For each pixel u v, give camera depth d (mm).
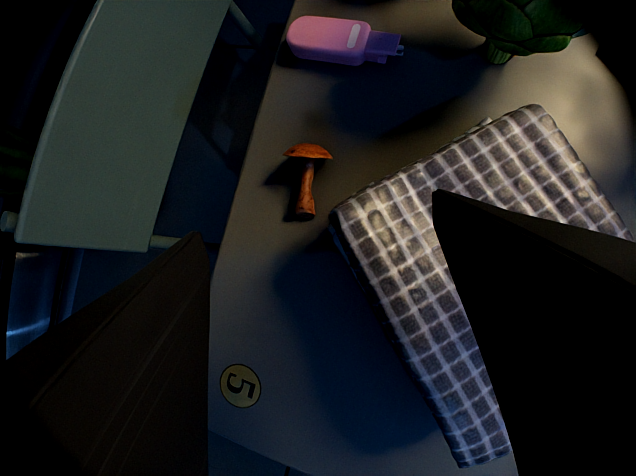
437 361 145
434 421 208
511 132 157
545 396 52
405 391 215
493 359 70
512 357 62
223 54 1147
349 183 237
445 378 143
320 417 228
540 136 152
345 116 242
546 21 124
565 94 203
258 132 259
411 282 153
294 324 238
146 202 341
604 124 194
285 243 245
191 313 77
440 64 227
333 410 226
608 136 193
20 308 1081
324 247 238
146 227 350
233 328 250
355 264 166
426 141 225
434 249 159
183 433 63
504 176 156
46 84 849
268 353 242
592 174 195
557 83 205
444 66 226
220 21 359
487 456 139
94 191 280
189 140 1148
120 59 264
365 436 219
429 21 231
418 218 164
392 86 235
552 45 138
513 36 144
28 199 226
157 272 66
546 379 52
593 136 196
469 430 138
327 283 235
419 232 162
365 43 224
